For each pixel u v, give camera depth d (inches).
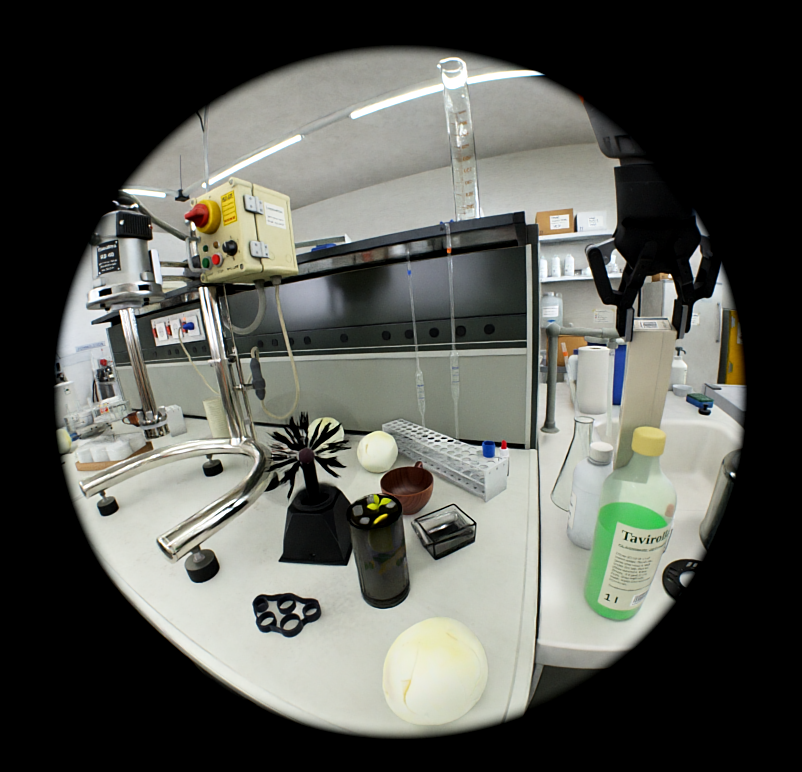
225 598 16.92
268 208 24.75
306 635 14.58
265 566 19.60
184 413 57.95
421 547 20.51
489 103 85.92
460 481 27.14
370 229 157.37
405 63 65.35
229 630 14.72
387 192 148.48
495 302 30.21
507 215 24.31
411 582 17.69
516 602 15.49
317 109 83.28
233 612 15.93
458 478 27.67
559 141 110.05
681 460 35.38
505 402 32.65
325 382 41.49
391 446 30.44
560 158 115.68
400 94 60.12
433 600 16.30
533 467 28.96
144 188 80.52
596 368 38.81
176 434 47.20
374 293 35.03
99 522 23.97
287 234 27.11
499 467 24.95
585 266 124.44
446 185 137.04
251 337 44.57
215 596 17.04
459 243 33.51
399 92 59.80
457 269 30.76
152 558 20.08
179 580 18.16
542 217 113.77
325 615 15.78
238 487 22.01
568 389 53.13
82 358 130.12
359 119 91.94
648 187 7.88
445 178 136.26
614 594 12.84
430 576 18.00
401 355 35.73
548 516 22.07
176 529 17.24
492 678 11.70
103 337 141.50
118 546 21.00
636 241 9.57
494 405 33.21
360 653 13.53
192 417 57.49
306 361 41.80
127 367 63.56
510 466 29.83
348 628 14.94
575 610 14.35
